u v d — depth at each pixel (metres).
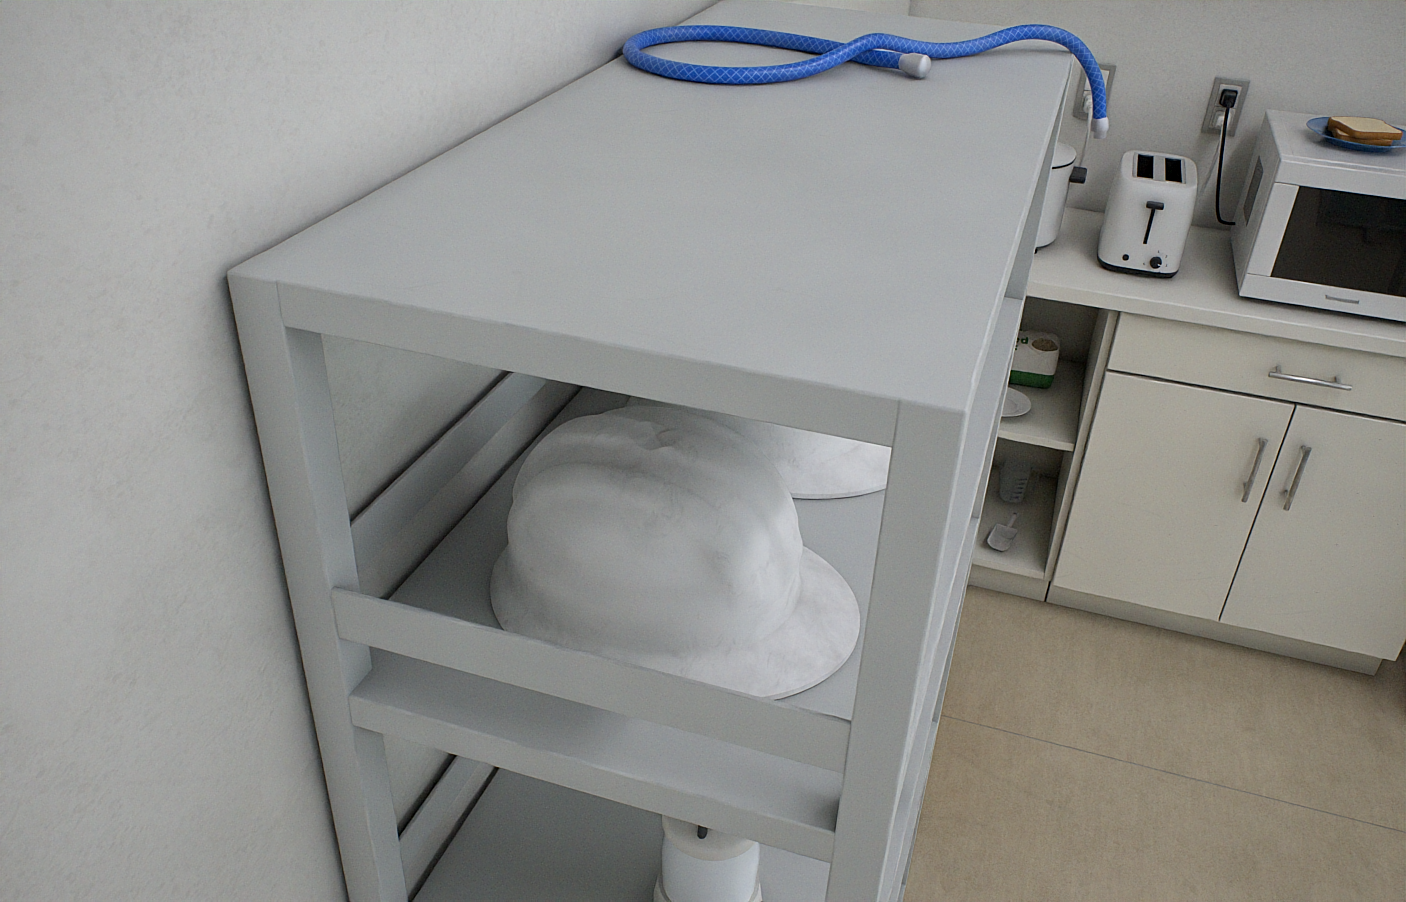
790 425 0.563
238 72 0.611
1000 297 0.659
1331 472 2.385
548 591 0.801
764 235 0.705
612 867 1.057
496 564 0.891
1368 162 2.162
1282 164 2.160
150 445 0.605
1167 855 2.203
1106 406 2.464
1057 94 1.030
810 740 0.667
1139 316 2.346
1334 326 2.234
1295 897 2.135
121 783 0.637
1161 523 2.562
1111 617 2.805
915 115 0.950
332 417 0.693
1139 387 2.421
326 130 0.692
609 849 1.074
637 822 1.102
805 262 0.671
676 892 0.956
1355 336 2.216
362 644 0.782
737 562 0.775
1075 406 2.718
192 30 0.574
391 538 0.843
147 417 0.599
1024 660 2.657
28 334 0.518
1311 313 2.282
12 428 0.520
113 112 0.538
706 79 0.999
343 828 0.858
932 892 2.107
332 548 0.722
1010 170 0.837
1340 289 2.239
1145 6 2.495
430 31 0.778
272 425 0.670
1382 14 2.369
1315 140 2.273
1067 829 2.245
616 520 0.769
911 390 0.544
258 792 0.767
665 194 0.759
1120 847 2.214
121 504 0.594
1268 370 2.320
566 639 0.804
